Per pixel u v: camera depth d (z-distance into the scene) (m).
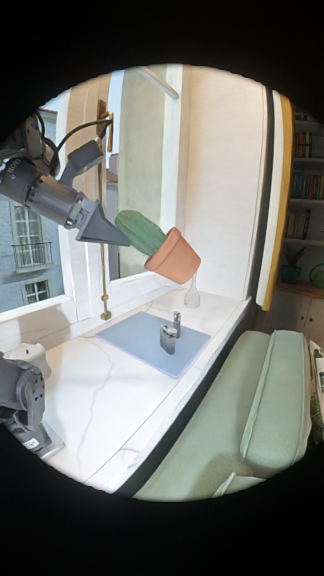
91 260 0.538
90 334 0.578
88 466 0.233
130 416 0.327
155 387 0.397
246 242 0.840
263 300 0.839
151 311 0.754
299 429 0.319
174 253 0.303
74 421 0.305
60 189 0.245
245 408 0.432
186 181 0.914
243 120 0.718
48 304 0.478
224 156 0.801
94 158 0.247
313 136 1.234
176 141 0.795
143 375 0.429
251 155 0.742
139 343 0.542
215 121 0.779
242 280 0.887
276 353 0.587
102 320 0.638
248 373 0.551
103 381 0.403
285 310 1.516
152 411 0.340
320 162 1.246
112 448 0.267
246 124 0.717
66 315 0.514
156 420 0.323
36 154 0.216
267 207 1.109
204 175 0.870
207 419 0.407
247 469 0.298
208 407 0.441
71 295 0.533
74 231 0.488
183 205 0.935
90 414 0.323
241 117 0.719
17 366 0.213
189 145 0.871
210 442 0.351
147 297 0.830
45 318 0.464
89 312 0.580
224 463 0.308
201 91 0.769
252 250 0.837
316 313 1.384
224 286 0.942
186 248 0.316
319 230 1.556
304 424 0.325
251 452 0.312
